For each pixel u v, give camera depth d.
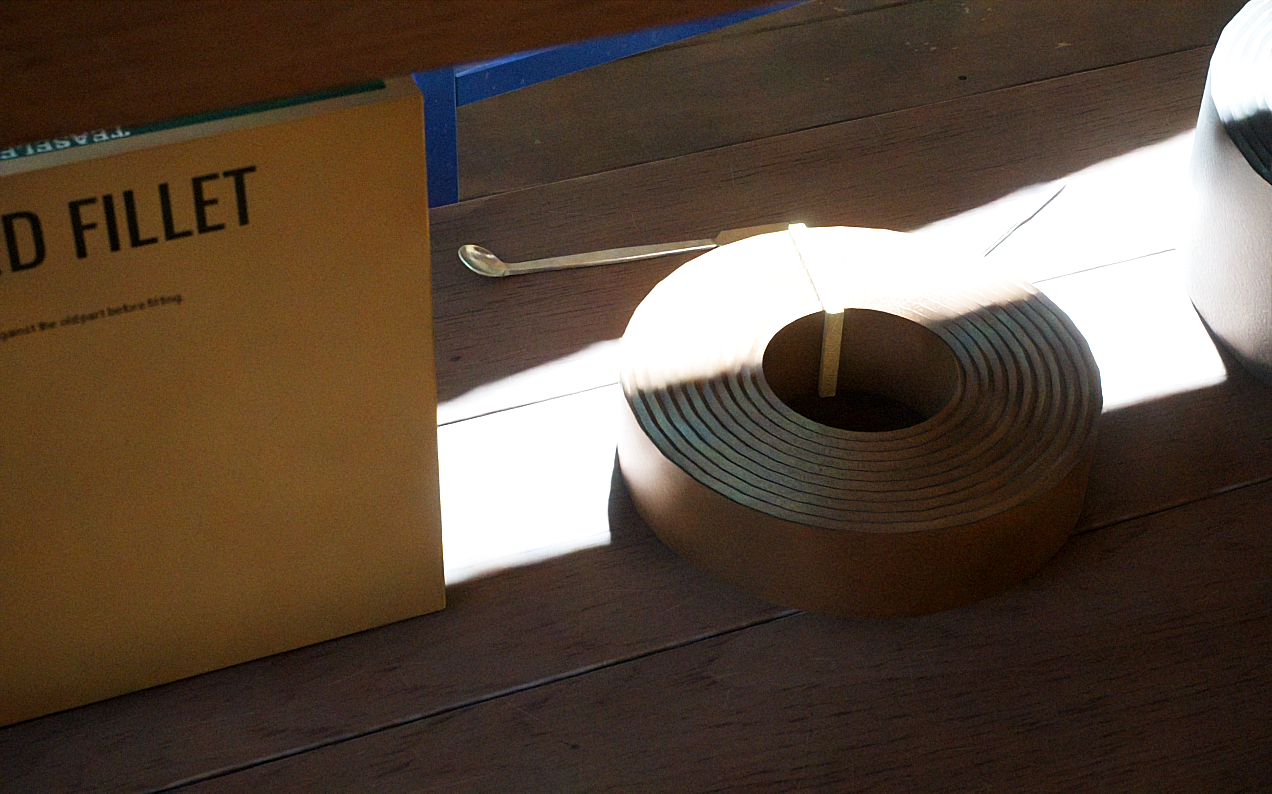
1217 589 0.981
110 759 0.890
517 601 0.964
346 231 0.816
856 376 1.075
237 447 0.858
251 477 0.870
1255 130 1.088
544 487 1.021
